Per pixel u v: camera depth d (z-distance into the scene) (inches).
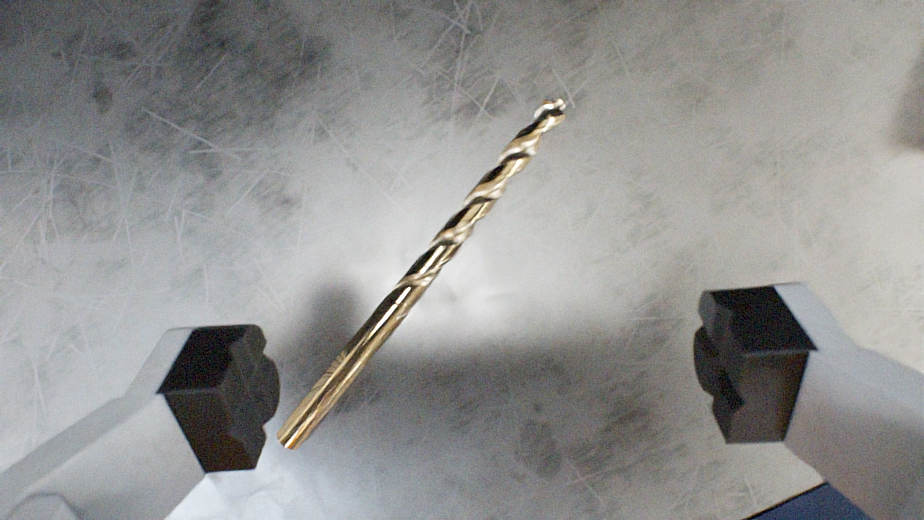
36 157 5.93
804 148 5.29
